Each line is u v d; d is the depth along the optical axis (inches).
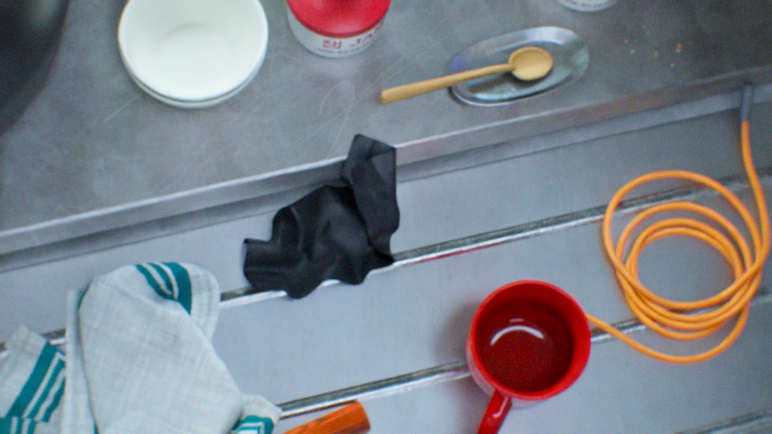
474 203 66.21
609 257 65.86
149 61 63.65
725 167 67.42
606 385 64.19
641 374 64.42
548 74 65.79
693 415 64.03
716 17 67.20
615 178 66.95
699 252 66.18
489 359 63.73
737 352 64.95
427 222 65.83
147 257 64.63
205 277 63.84
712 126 67.96
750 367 64.79
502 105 65.33
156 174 63.50
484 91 65.38
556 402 63.85
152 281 63.14
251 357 63.64
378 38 65.90
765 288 65.78
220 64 64.12
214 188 63.54
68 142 63.68
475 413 63.51
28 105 62.83
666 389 64.29
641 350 64.50
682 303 65.13
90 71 64.67
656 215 66.56
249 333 63.93
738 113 68.23
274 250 63.87
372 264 64.31
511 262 65.53
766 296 65.66
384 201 63.86
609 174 66.98
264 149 64.10
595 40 66.50
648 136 67.63
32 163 63.31
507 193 66.44
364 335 64.21
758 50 66.86
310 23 63.40
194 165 63.71
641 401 64.08
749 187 67.21
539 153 67.09
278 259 64.12
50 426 61.78
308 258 64.75
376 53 65.69
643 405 64.03
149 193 63.24
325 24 63.37
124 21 62.41
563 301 61.34
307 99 64.88
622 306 65.25
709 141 67.74
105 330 62.28
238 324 64.02
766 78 67.56
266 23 62.74
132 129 64.01
